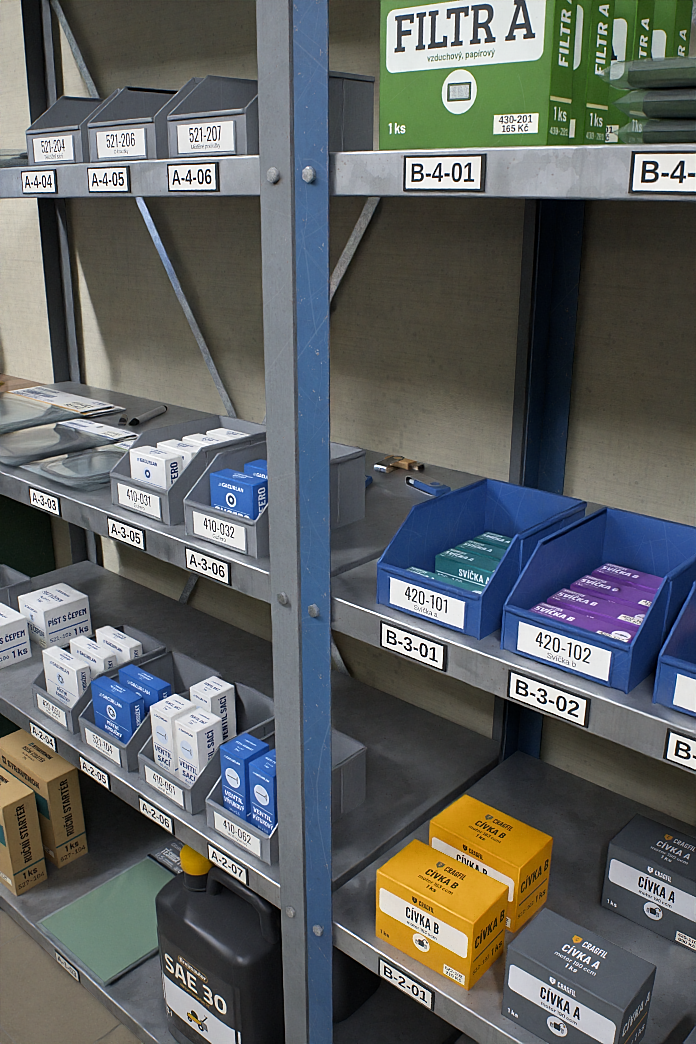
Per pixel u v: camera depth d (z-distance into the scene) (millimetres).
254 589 873
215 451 996
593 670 660
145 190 835
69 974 1577
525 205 1017
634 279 970
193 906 1199
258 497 900
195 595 1651
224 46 1274
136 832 1730
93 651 1288
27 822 1546
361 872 996
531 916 932
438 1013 851
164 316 1512
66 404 1468
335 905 948
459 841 929
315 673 838
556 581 754
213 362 1458
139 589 1708
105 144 879
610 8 611
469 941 823
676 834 927
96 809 1793
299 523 807
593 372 1029
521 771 1172
